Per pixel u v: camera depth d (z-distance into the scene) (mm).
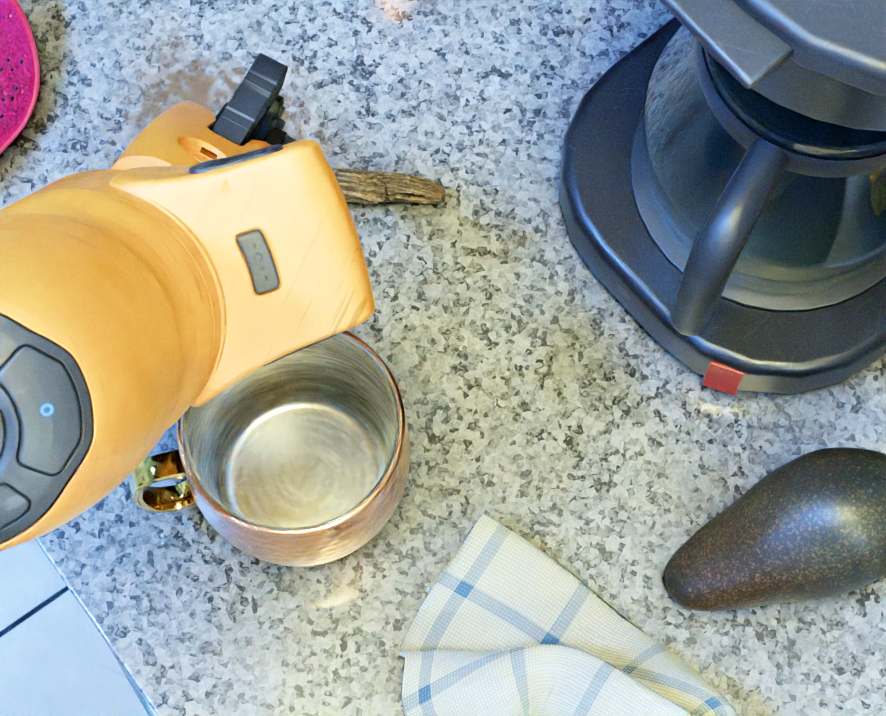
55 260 573
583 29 1001
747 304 914
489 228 969
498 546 906
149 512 926
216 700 901
